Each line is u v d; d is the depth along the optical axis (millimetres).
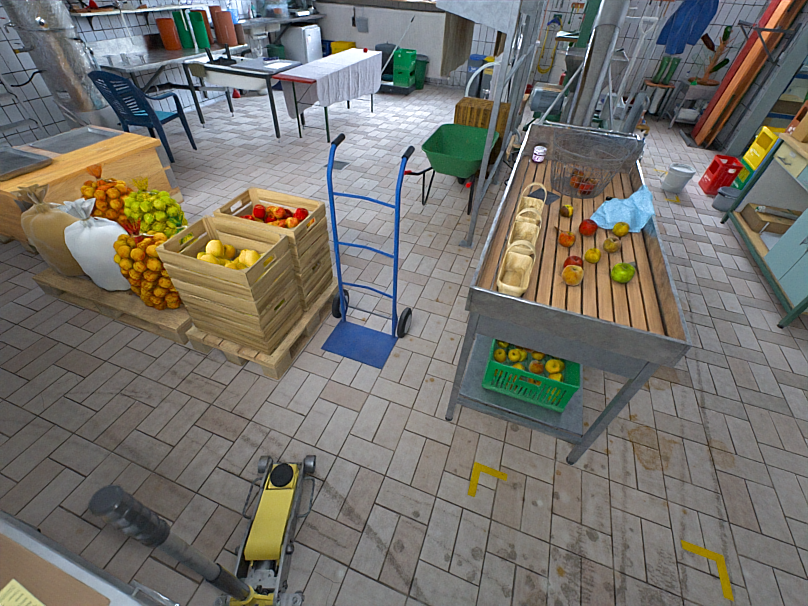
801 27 4183
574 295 1383
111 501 565
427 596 1369
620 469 1754
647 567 1466
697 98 5501
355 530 1519
